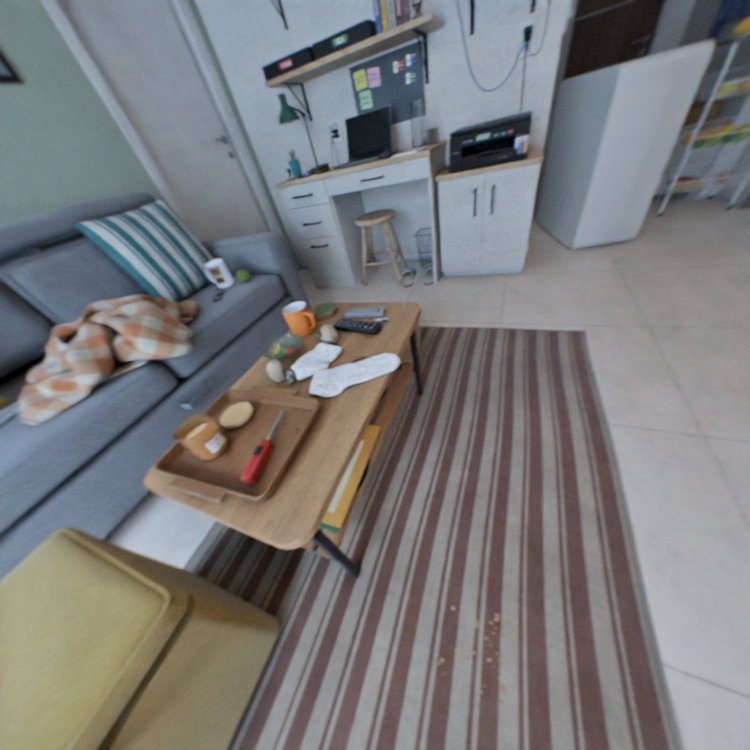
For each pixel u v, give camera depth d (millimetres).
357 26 1358
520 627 604
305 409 647
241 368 1276
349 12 1502
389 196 2066
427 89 1604
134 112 1521
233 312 1206
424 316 1655
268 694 605
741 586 589
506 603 637
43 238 1058
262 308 1347
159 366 967
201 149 1862
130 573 455
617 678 527
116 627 392
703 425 853
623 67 1302
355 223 2088
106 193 1414
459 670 575
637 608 590
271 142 2090
